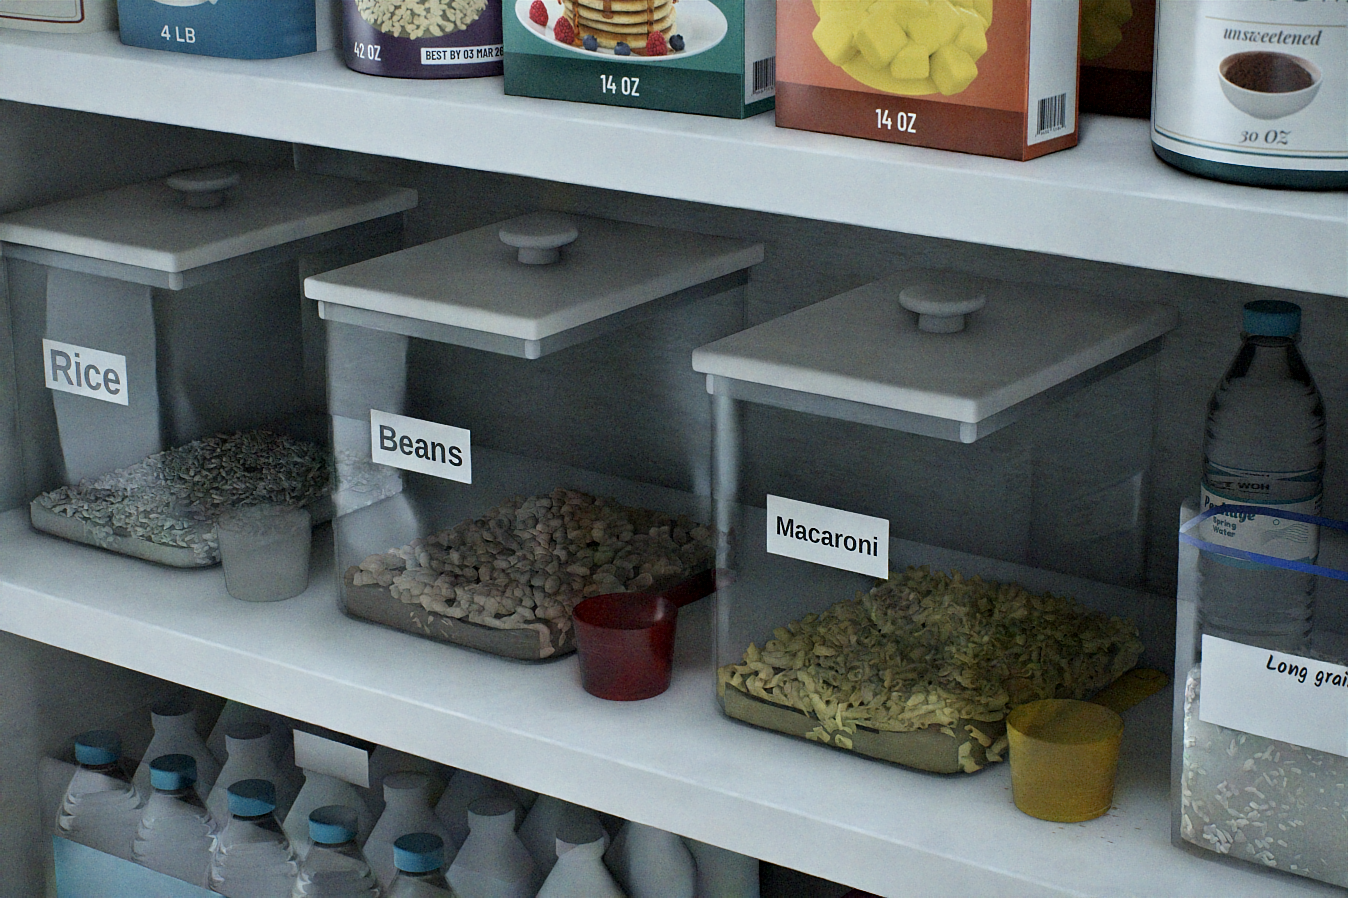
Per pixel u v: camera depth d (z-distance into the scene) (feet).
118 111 4.932
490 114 4.437
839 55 4.152
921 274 5.052
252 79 4.723
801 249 5.678
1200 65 3.818
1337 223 3.645
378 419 5.041
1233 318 5.152
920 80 4.073
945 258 5.483
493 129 4.441
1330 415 5.085
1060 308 4.815
